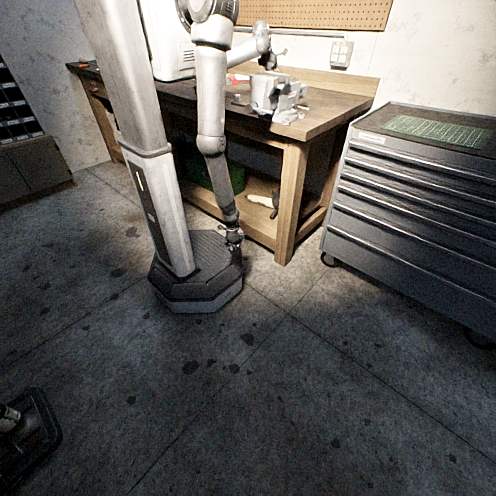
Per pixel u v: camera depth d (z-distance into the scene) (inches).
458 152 36.75
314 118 46.83
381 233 50.96
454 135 40.36
